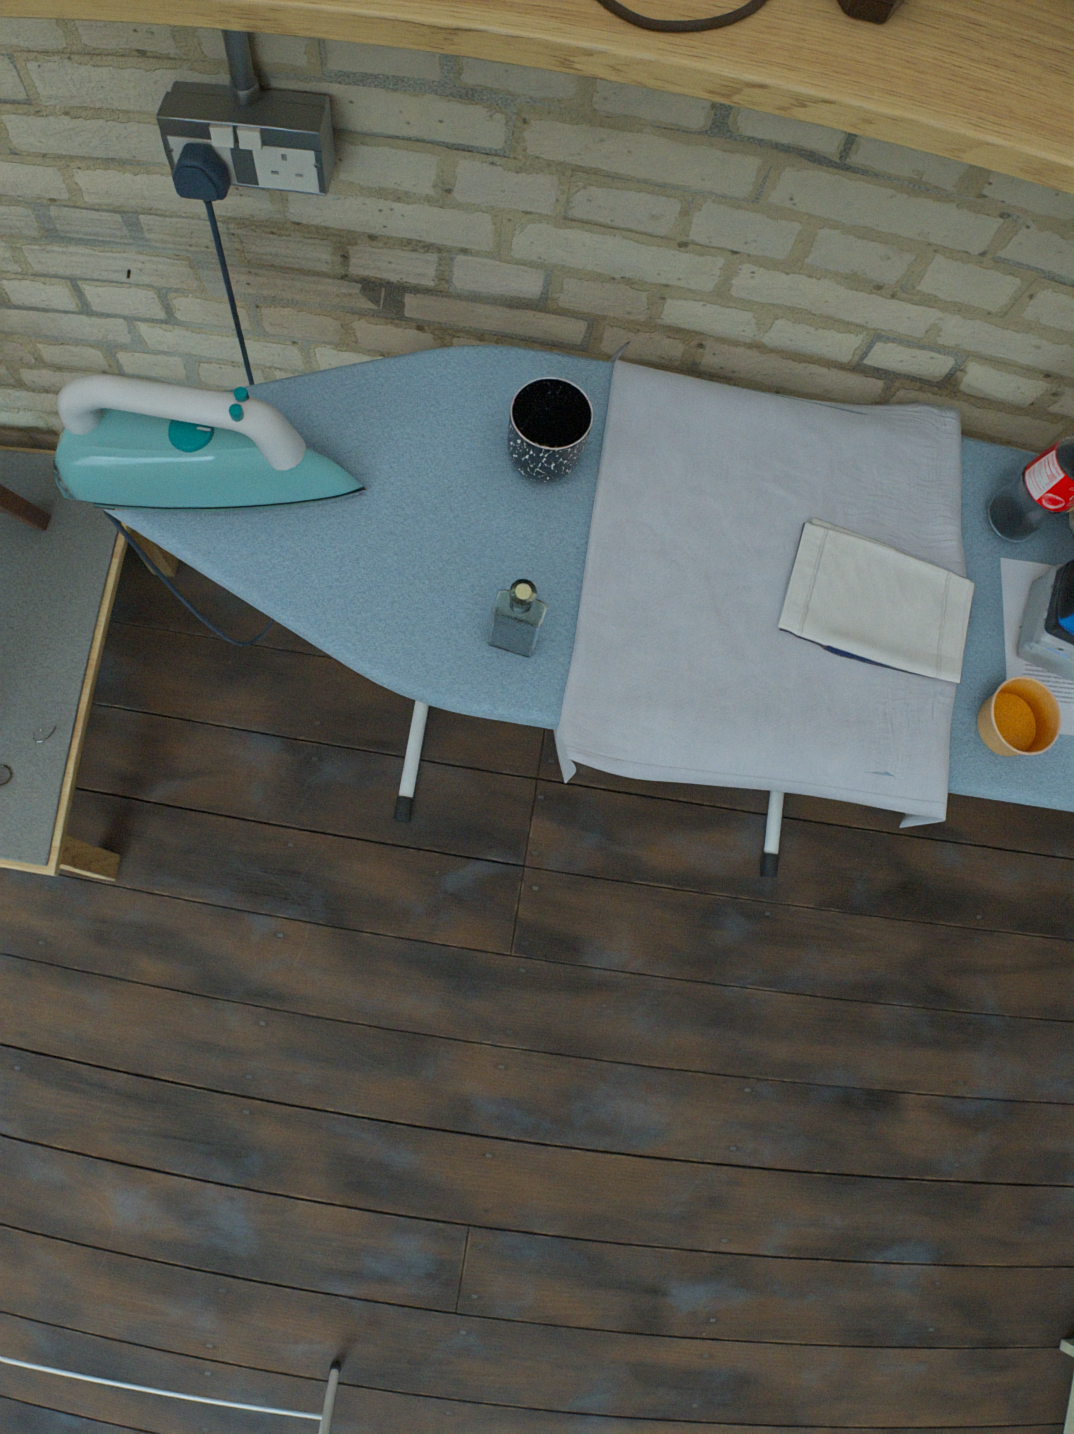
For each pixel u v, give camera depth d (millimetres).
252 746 1817
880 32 523
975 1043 1796
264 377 1365
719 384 1069
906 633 1008
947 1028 1799
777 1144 1726
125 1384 1426
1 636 1461
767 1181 1710
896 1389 1631
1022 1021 1813
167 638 1849
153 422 925
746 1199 1699
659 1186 1694
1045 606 983
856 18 523
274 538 987
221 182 886
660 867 1827
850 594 1013
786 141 843
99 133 924
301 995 1722
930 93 514
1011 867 1882
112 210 1048
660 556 1015
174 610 1862
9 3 495
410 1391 1573
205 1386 1543
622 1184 1690
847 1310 1662
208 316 1232
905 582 1021
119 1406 1519
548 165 919
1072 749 1007
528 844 1818
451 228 1023
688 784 1868
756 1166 1724
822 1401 1618
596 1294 1640
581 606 991
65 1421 1502
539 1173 1684
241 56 792
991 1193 1731
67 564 1496
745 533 1029
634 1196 1687
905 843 1876
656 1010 1767
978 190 853
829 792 1001
